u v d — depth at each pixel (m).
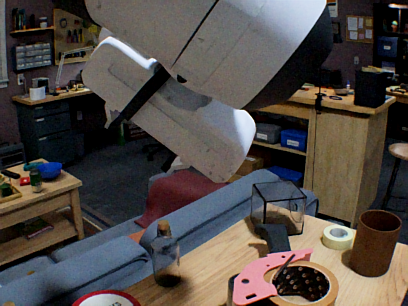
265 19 0.160
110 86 0.364
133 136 4.328
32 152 3.259
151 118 0.371
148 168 3.444
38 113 3.056
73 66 3.846
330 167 2.276
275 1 0.159
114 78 0.356
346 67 5.024
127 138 4.331
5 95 3.274
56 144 3.272
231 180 2.902
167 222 0.475
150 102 0.361
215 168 0.382
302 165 2.722
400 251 0.537
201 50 0.172
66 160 3.393
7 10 3.048
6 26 3.092
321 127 2.256
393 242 0.463
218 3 0.157
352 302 0.433
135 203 2.725
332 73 4.888
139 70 0.339
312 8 0.165
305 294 0.462
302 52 0.168
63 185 1.902
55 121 3.215
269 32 0.162
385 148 3.971
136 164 3.550
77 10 0.181
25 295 0.544
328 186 2.317
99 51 0.342
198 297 0.467
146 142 4.266
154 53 0.189
